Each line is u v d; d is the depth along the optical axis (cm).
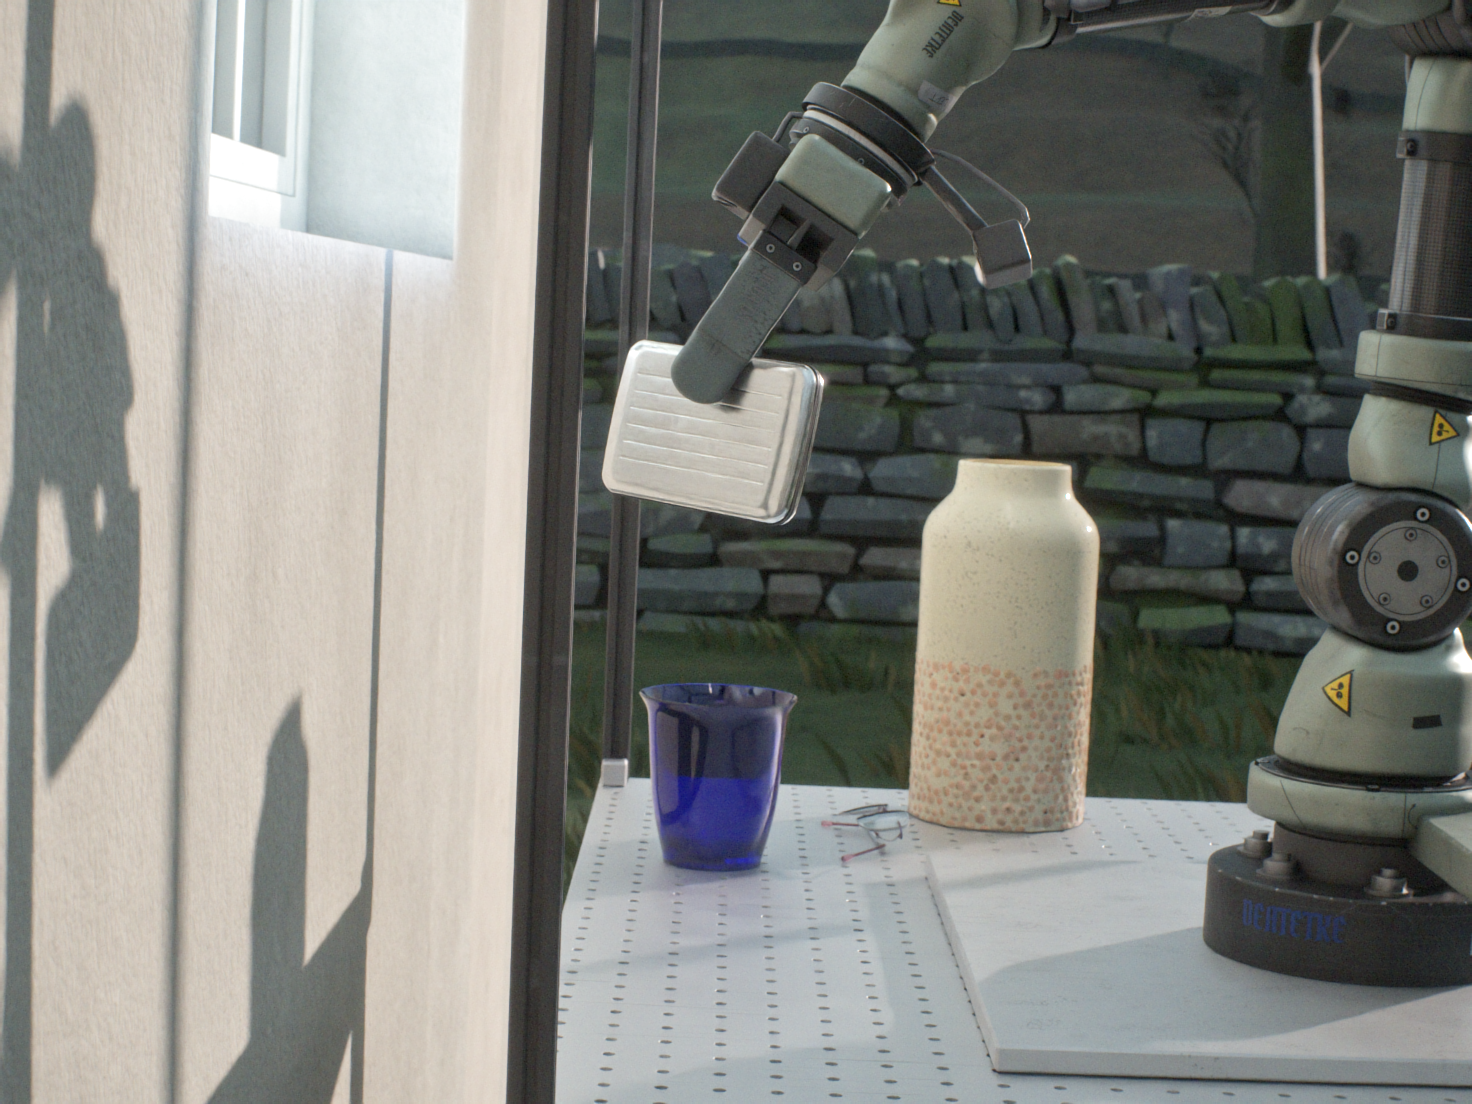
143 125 107.0
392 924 192.4
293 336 142.9
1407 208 137.2
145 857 113.6
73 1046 102.4
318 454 152.6
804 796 190.1
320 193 209.6
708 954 141.2
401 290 182.4
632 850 168.1
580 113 106.2
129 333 106.6
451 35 208.2
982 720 178.9
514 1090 109.8
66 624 99.1
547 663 108.6
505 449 257.3
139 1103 114.0
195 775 123.1
